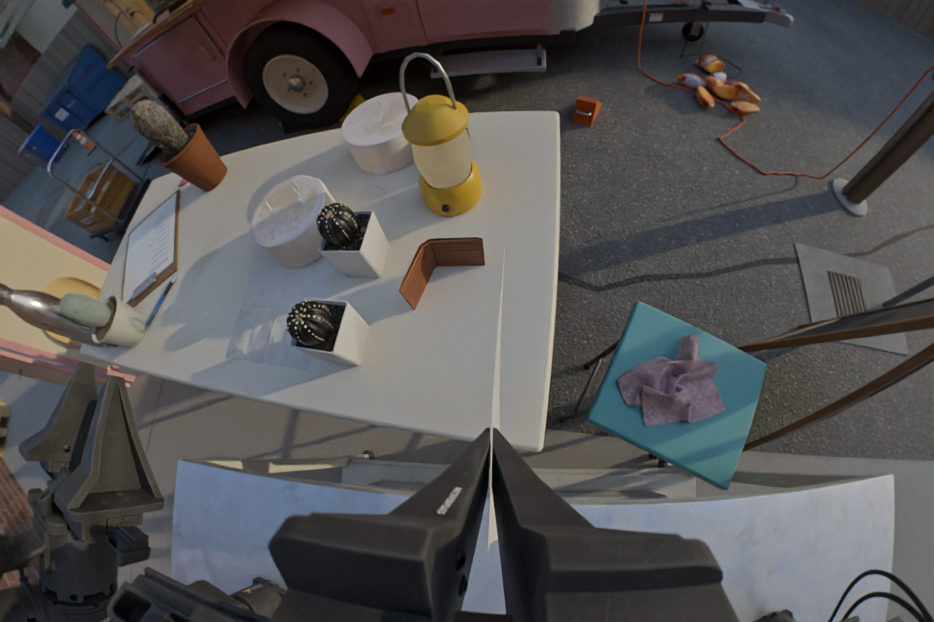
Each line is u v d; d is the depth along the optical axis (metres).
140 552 0.128
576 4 1.048
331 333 0.388
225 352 0.523
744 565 0.251
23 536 0.114
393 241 0.498
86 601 0.132
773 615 0.221
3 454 2.071
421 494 0.078
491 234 0.462
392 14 1.215
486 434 0.114
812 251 0.952
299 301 0.510
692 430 0.566
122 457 0.159
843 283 0.884
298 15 1.088
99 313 0.506
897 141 0.565
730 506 0.273
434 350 0.435
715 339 0.596
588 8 1.085
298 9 1.095
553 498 0.073
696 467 0.547
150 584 0.058
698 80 1.222
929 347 0.255
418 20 1.230
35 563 0.114
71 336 0.535
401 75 0.306
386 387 0.437
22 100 3.712
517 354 0.408
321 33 1.231
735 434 0.540
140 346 0.595
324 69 1.365
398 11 1.197
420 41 1.343
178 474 0.439
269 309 0.522
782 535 0.246
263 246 0.471
